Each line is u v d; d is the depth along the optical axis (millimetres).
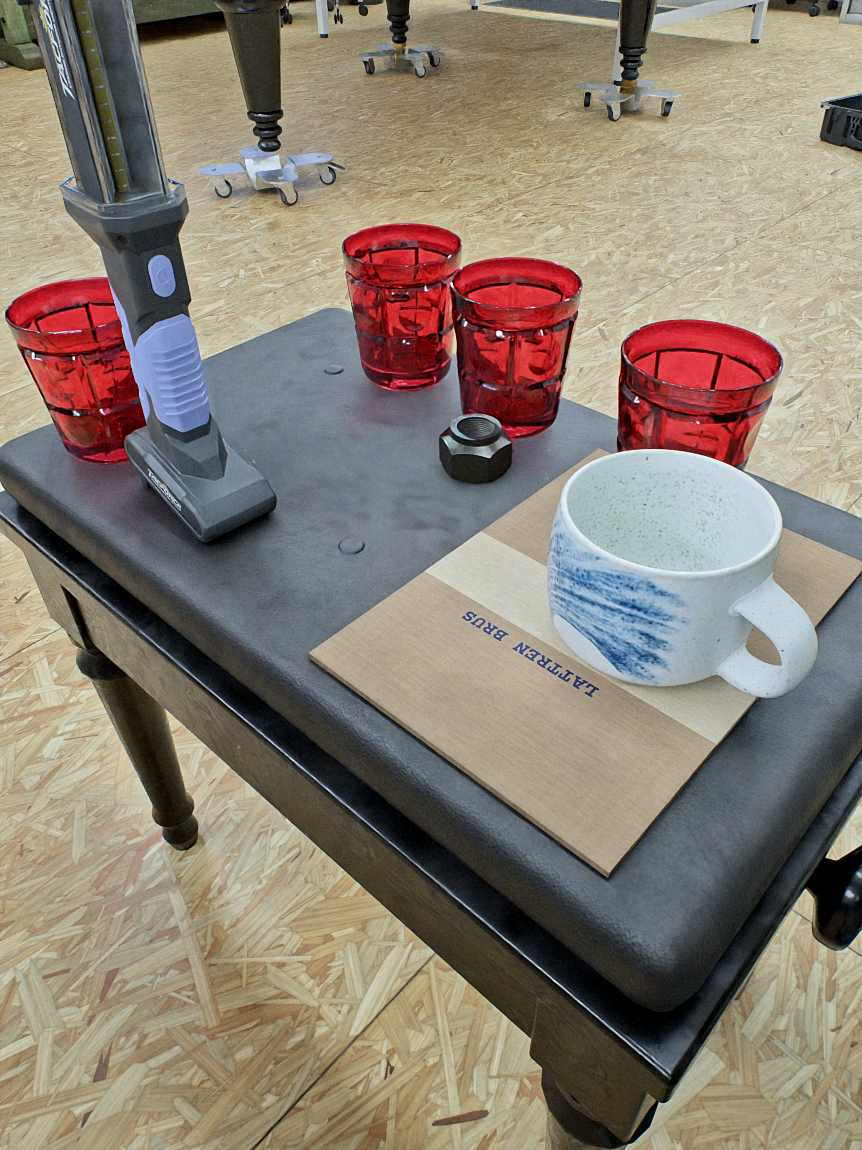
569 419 604
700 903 331
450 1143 695
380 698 404
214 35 4655
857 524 509
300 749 445
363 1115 711
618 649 384
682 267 2091
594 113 3257
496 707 399
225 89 3643
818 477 1405
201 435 499
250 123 3201
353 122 3195
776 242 2212
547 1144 526
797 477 1406
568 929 341
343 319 734
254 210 2449
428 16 5065
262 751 461
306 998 783
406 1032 760
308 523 516
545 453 571
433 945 468
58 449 582
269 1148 693
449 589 462
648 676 390
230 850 898
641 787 365
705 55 4083
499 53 4178
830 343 1772
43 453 578
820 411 1565
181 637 509
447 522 515
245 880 872
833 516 515
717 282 2019
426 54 4180
